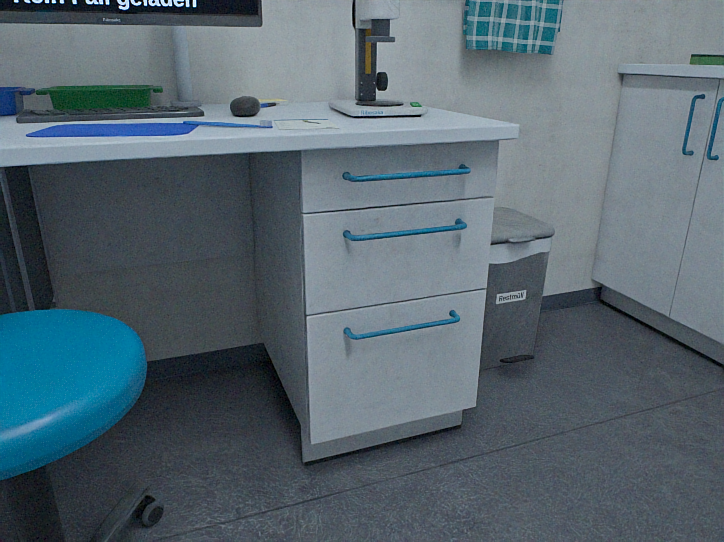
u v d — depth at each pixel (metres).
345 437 1.318
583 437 1.408
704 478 1.272
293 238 1.120
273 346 1.492
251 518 1.155
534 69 1.748
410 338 1.214
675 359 1.772
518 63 1.722
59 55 1.295
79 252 1.417
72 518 1.149
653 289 1.863
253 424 1.448
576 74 1.809
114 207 1.411
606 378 1.665
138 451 1.345
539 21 1.628
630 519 1.158
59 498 1.200
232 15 1.087
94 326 0.798
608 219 2.011
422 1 1.553
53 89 1.239
